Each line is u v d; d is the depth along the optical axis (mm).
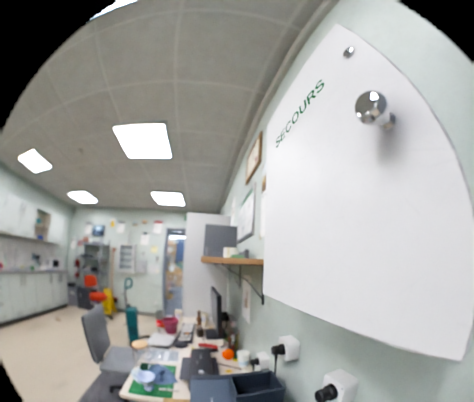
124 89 642
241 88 895
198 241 1912
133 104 832
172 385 583
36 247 1437
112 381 958
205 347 1023
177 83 764
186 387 598
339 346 311
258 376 445
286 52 567
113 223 3276
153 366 692
